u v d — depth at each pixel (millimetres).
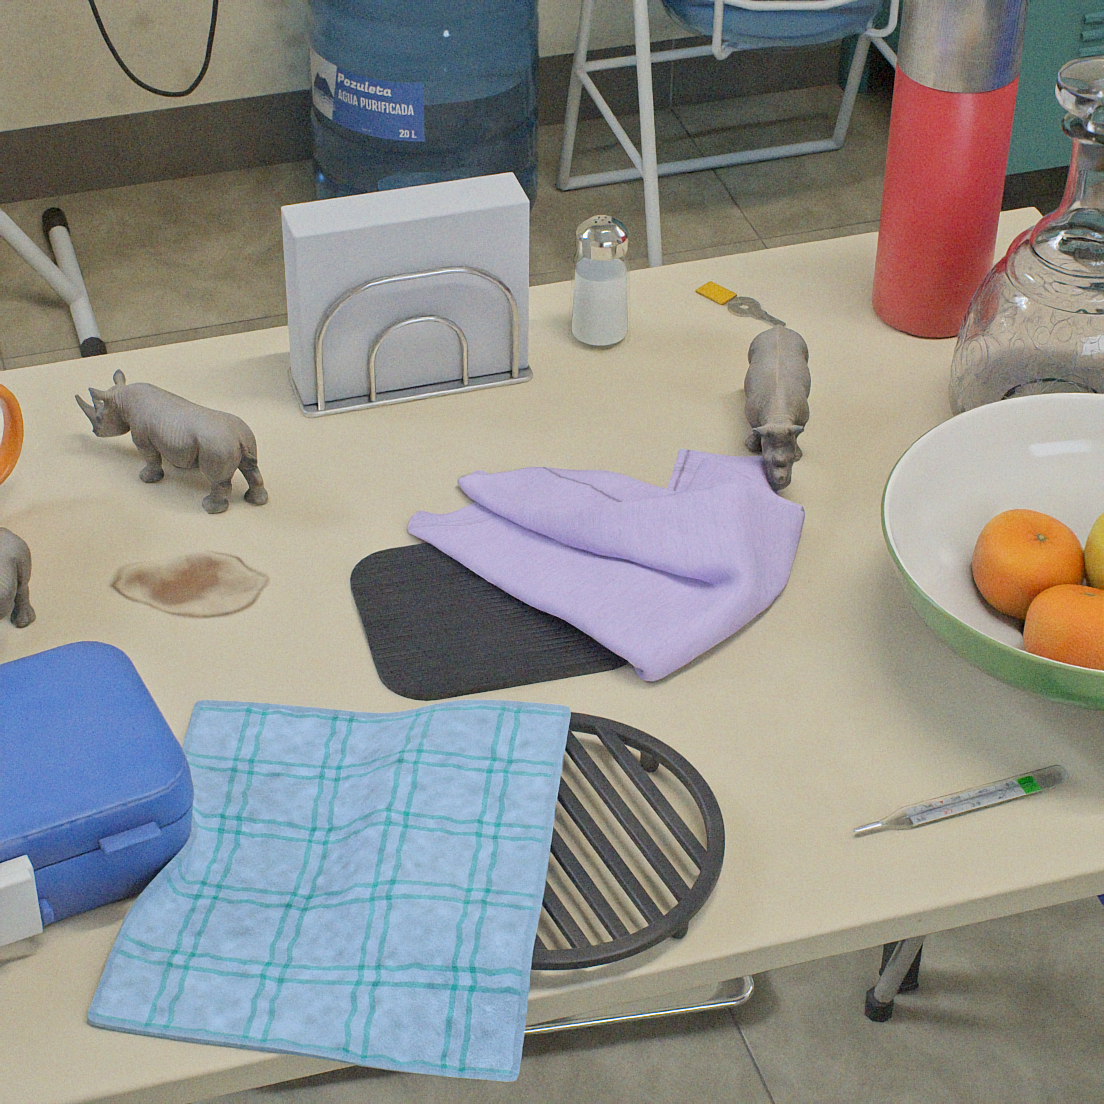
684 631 1441
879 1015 2211
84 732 1295
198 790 1356
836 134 3329
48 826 1251
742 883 1323
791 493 1576
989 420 1503
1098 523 1440
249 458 1539
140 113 3209
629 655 1433
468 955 1258
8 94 3141
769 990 2243
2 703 1311
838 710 1425
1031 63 2999
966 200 1640
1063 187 3287
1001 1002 2235
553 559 1497
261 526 1545
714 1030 2208
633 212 3229
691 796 1371
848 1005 2231
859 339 1705
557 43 3325
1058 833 1353
